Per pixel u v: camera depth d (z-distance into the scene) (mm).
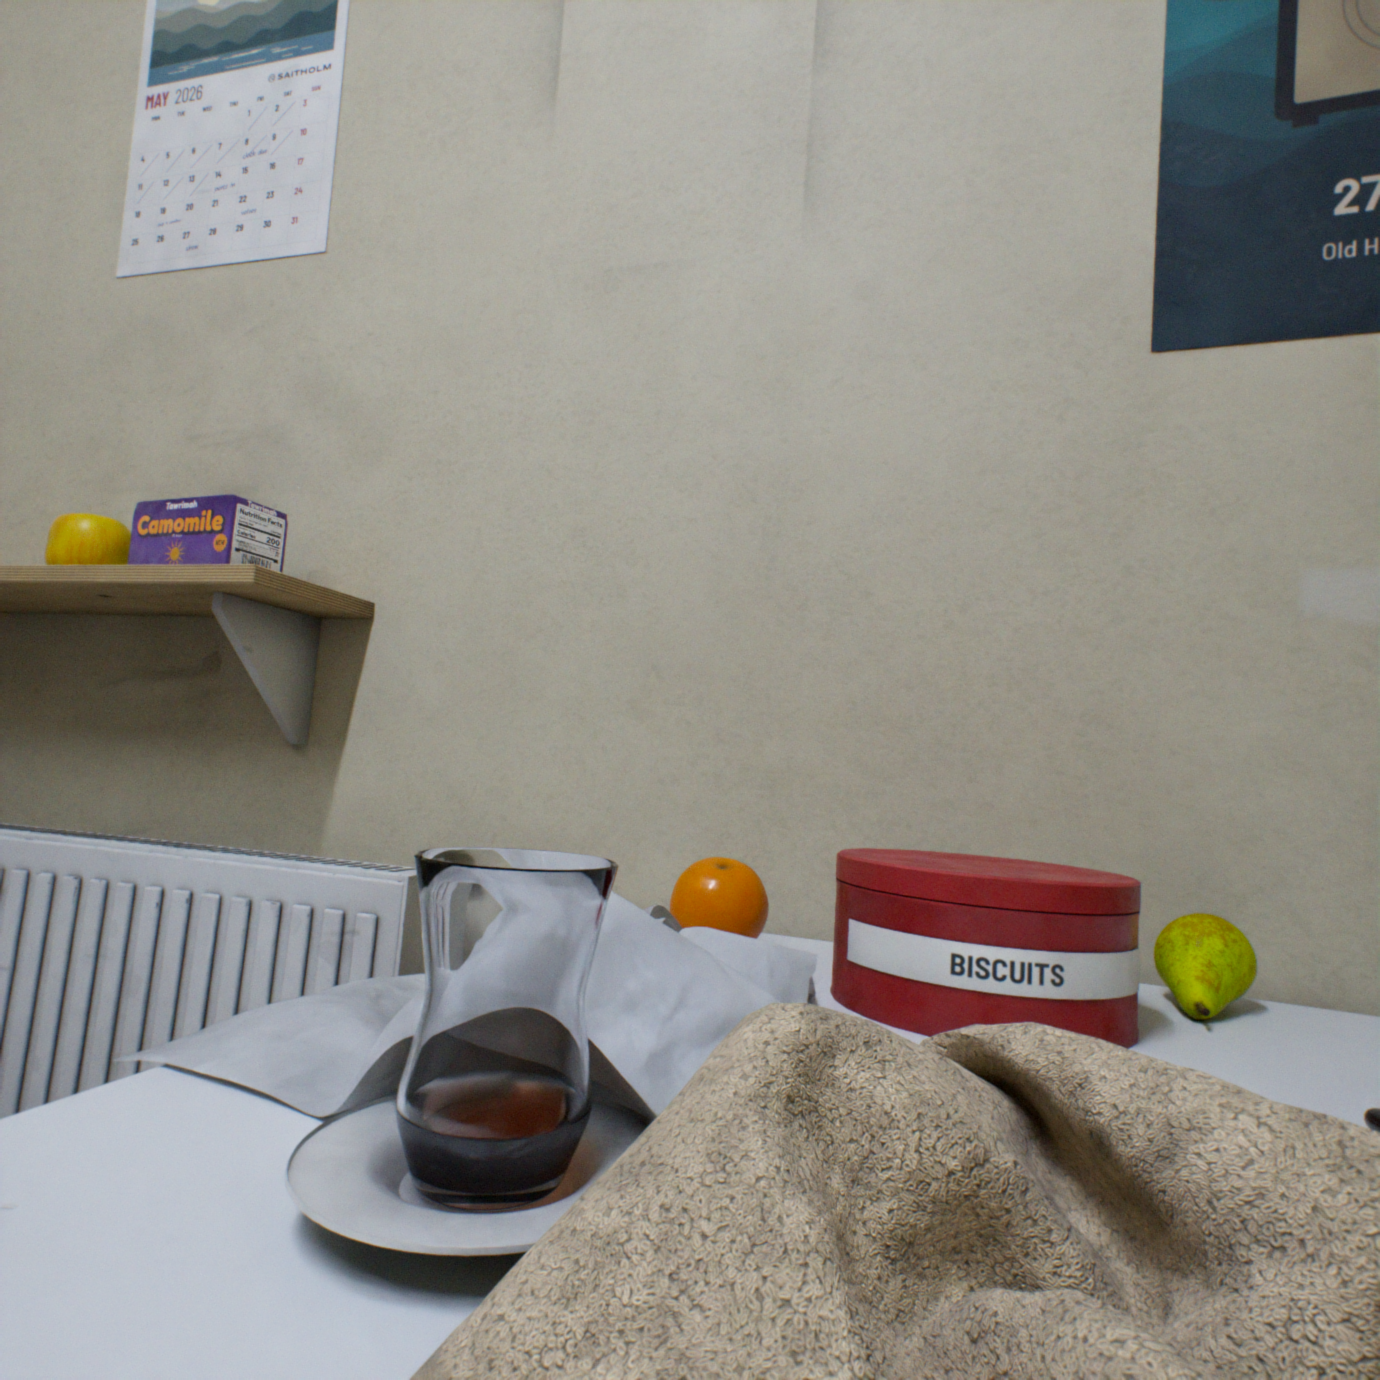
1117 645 703
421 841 877
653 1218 159
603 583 848
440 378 933
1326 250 690
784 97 847
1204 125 727
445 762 879
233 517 846
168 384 1051
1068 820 699
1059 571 722
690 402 841
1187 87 735
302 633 919
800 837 762
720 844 783
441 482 918
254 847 938
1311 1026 567
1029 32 781
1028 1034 202
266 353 1010
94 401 1084
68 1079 841
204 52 1089
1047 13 779
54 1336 193
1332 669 657
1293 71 712
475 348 924
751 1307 143
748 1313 143
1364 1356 133
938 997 468
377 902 769
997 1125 193
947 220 785
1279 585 674
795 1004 199
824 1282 147
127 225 1098
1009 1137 195
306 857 836
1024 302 756
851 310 802
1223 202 716
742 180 851
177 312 1059
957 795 726
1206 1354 147
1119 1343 127
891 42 820
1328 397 679
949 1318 159
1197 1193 159
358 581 936
